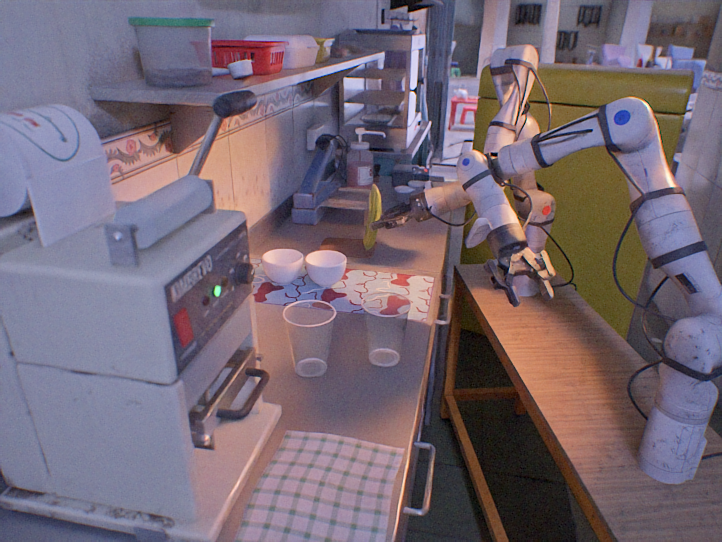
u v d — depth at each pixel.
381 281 1.357
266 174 1.594
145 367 0.566
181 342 0.567
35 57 0.722
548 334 1.473
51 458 0.663
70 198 0.619
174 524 0.659
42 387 0.613
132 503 0.668
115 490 0.664
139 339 0.551
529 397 1.241
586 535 1.683
